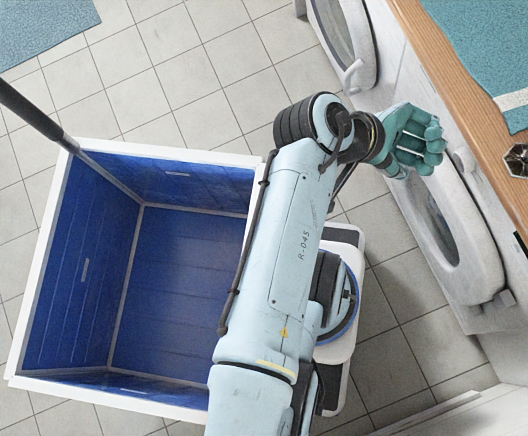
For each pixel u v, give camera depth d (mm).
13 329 1892
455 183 1104
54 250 1245
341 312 995
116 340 1625
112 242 1536
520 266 1016
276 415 499
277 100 1946
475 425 1245
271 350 504
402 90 1234
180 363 1583
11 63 2133
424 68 969
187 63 2031
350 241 1612
